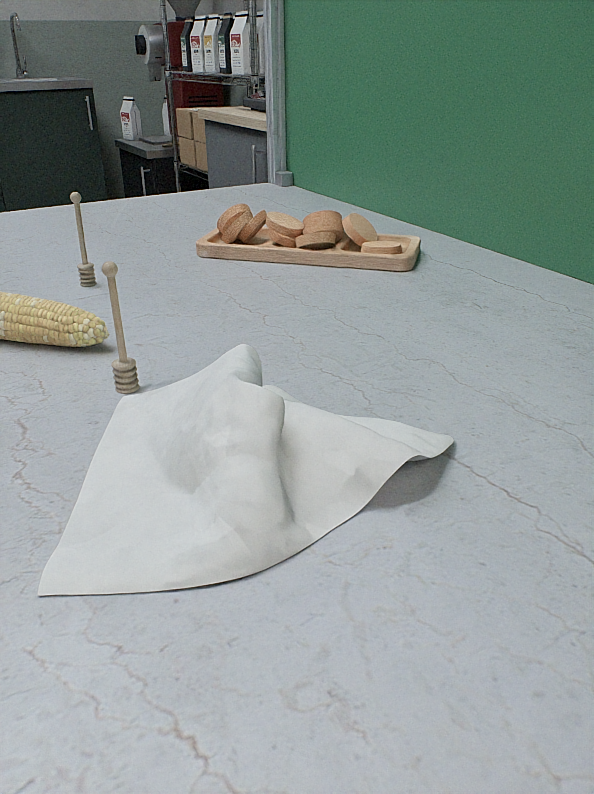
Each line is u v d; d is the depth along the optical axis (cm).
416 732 27.9
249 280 82.1
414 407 53.1
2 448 48.1
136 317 71.2
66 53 393.8
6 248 96.4
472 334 66.4
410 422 51.0
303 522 39.5
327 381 57.3
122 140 357.7
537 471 45.0
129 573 35.7
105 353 62.9
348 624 33.2
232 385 40.7
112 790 25.8
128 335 66.8
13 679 30.4
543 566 36.8
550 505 41.7
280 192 131.4
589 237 78.9
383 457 41.0
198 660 31.3
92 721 28.5
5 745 27.5
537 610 33.9
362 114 111.7
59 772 26.4
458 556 37.6
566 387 56.0
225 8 334.2
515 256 89.7
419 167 102.4
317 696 29.5
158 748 27.4
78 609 34.2
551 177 81.6
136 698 29.5
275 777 26.2
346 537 39.1
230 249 89.2
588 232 78.9
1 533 39.6
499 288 78.9
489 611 33.9
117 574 35.7
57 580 35.4
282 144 135.9
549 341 64.7
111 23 399.3
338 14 110.8
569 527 39.8
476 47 86.9
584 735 27.7
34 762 26.8
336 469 41.9
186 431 42.7
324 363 60.6
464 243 96.8
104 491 42.8
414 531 39.6
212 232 95.4
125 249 95.2
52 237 101.7
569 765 26.5
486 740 27.6
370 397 54.7
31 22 378.6
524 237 87.6
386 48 102.4
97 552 37.4
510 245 90.1
